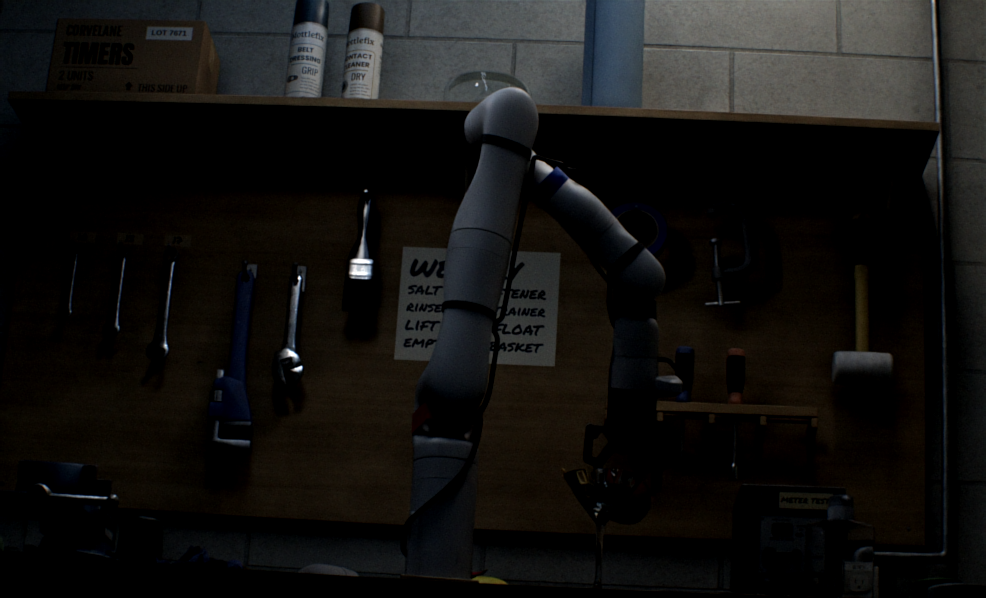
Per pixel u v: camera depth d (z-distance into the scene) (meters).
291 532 3.248
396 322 3.345
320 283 3.377
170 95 3.295
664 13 3.543
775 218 3.372
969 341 3.296
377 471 3.256
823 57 3.496
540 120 3.270
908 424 3.232
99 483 2.600
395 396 3.299
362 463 3.262
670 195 3.397
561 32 3.540
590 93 3.319
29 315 3.386
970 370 3.278
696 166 3.411
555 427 3.266
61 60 3.358
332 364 3.325
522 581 3.199
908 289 3.314
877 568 3.120
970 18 3.509
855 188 3.405
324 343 3.339
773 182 3.417
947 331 3.265
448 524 2.613
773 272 3.338
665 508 3.207
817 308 3.312
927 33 3.502
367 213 3.363
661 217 3.325
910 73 3.476
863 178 3.410
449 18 3.562
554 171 2.877
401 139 3.383
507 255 2.767
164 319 3.322
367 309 3.305
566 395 3.284
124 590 2.517
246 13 3.590
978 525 3.185
